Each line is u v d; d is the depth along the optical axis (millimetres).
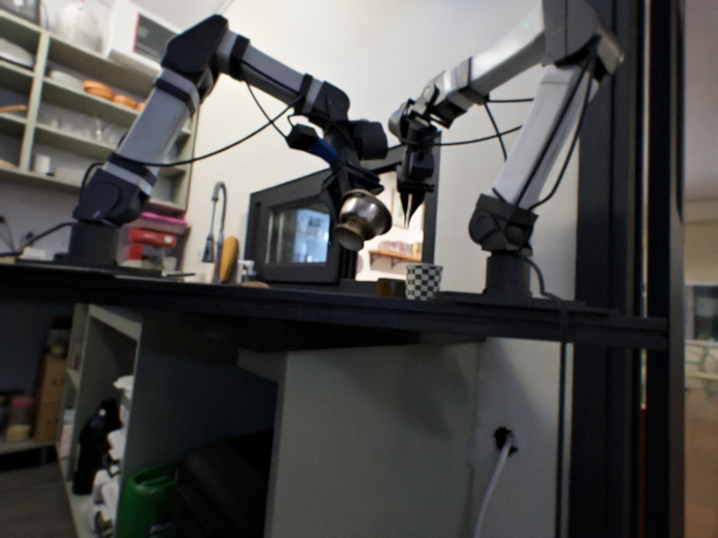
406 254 4916
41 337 2196
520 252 499
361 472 575
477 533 761
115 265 517
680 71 1077
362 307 456
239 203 1913
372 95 1242
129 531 759
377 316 453
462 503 796
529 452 752
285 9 1790
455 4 1029
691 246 5464
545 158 496
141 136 568
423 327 449
